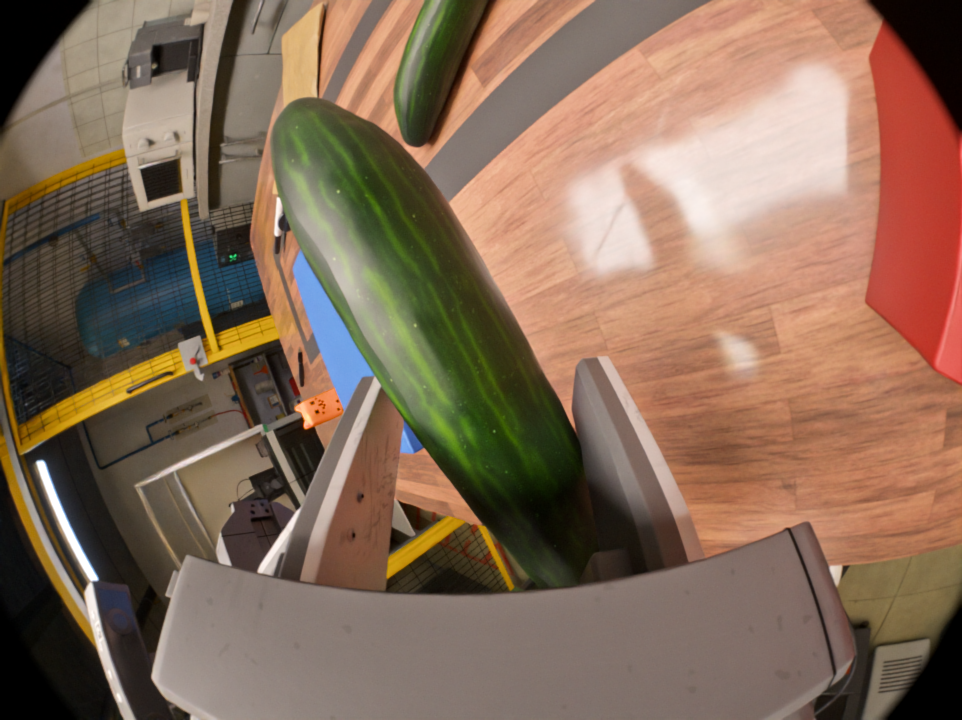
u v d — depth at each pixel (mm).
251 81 614
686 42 87
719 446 150
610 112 129
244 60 525
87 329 1249
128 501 2221
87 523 3074
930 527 52
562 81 137
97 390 771
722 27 72
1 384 395
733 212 111
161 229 1565
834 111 58
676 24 84
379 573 68
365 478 70
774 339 116
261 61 563
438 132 208
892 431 76
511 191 188
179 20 388
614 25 103
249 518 146
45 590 1673
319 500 56
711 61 85
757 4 53
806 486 116
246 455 2633
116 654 67
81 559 1064
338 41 244
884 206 55
